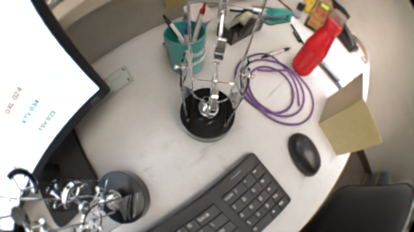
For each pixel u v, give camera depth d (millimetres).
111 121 279
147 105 294
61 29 69
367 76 389
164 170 250
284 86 322
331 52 392
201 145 268
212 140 256
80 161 232
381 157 631
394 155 442
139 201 202
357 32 526
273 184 224
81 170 225
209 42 364
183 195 235
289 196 232
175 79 318
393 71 338
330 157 259
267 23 410
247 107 298
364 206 161
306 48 264
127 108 290
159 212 221
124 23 318
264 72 334
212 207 208
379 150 657
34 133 93
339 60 381
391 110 456
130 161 252
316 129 284
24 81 59
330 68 342
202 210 209
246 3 469
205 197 216
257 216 205
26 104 70
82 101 140
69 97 120
